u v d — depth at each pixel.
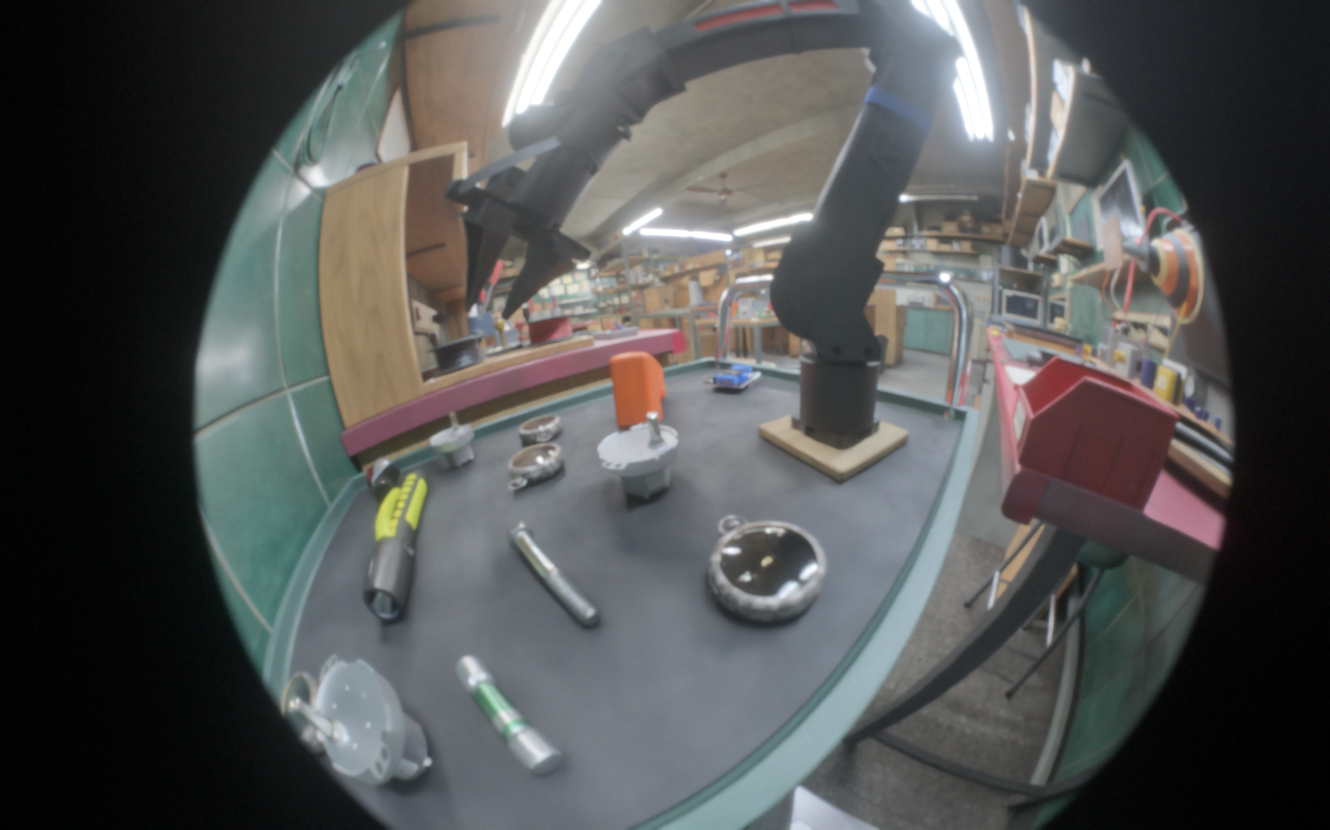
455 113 0.316
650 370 0.238
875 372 0.185
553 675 0.074
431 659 0.062
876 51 0.088
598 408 0.358
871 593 0.101
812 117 1.917
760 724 0.060
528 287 0.217
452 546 0.132
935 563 0.091
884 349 3.181
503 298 5.542
